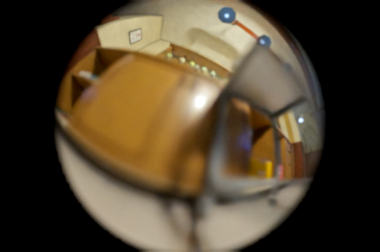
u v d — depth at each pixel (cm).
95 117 25.7
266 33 70.5
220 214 25.2
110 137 26.3
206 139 40.6
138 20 60.6
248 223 15.6
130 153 27.5
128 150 27.6
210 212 26.8
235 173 38.7
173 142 34.9
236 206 32.9
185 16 92.8
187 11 81.7
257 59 28.4
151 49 122.7
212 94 54.4
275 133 49.2
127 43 78.8
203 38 134.2
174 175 30.1
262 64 29.2
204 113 46.0
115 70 36.5
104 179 21.9
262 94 45.2
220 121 40.0
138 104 35.5
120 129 29.1
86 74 33.6
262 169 50.9
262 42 15.7
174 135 36.2
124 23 46.7
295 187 45.4
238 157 43.1
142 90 38.7
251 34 75.4
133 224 10.0
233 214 24.5
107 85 32.5
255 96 49.4
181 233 12.3
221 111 42.8
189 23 107.1
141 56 48.1
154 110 37.2
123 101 33.4
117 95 33.1
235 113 55.6
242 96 54.3
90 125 23.6
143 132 32.2
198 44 150.4
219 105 48.1
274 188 31.3
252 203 9.1
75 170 11.7
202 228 15.6
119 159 25.0
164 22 107.6
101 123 26.3
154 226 12.5
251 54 25.8
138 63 44.6
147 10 74.3
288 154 79.2
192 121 41.7
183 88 47.9
